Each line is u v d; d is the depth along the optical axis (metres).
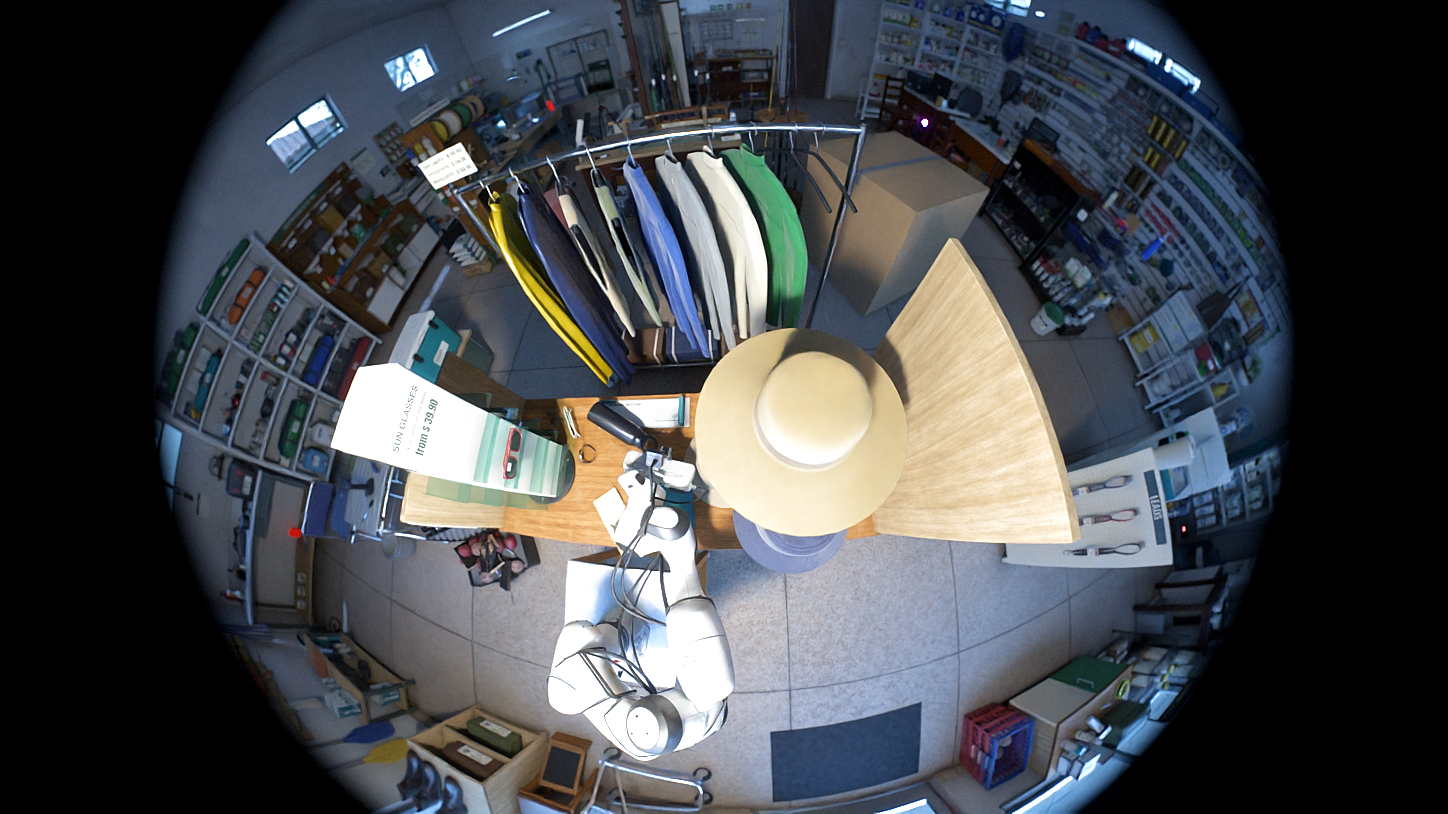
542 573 1.383
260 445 0.878
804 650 1.142
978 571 1.195
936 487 0.518
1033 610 0.989
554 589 1.340
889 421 0.467
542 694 1.015
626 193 2.460
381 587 1.216
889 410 0.477
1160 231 1.122
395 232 2.461
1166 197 0.921
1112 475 0.628
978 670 0.903
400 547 1.254
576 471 0.960
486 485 0.579
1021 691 0.737
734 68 3.827
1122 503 0.553
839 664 1.082
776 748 0.862
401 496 1.559
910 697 0.917
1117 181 1.455
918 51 2.739
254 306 0.930
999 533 0.331
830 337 0.558
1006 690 0.778
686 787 0.741
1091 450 1.363
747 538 0.590
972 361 0.422
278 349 1.257
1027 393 0.306
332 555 1.259
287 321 1.358
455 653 1.073
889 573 1.284
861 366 0.520
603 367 1.336
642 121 2.381
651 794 0.704
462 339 1.797
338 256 1.929
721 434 0.480
